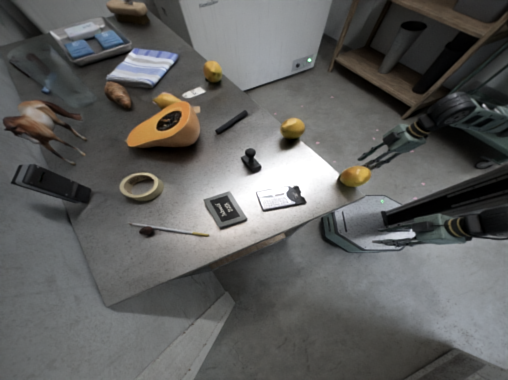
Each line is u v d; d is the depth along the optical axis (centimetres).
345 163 147.6
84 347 28.0
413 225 44.8
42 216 37.2
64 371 24.1
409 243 51.2
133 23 71.0
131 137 45.8
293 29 146.6
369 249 97.3
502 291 109.8
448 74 122.1
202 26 122.3
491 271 114.0
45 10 98.7
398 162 145.6
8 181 35.9
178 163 45.7
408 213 86.5
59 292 30.2
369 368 99.6
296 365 101.6
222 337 108.1
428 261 117.9
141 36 67.4
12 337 22.1
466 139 150.4
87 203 42.8
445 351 100.7
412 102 149.5
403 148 54.0
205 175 44.0
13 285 25.6
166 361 38.1
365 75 163.8
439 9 112.8
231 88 54.8
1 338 21.3
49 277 30.4
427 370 95.2
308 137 159.0
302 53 168.4
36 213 36.5
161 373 35.2
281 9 131.2
